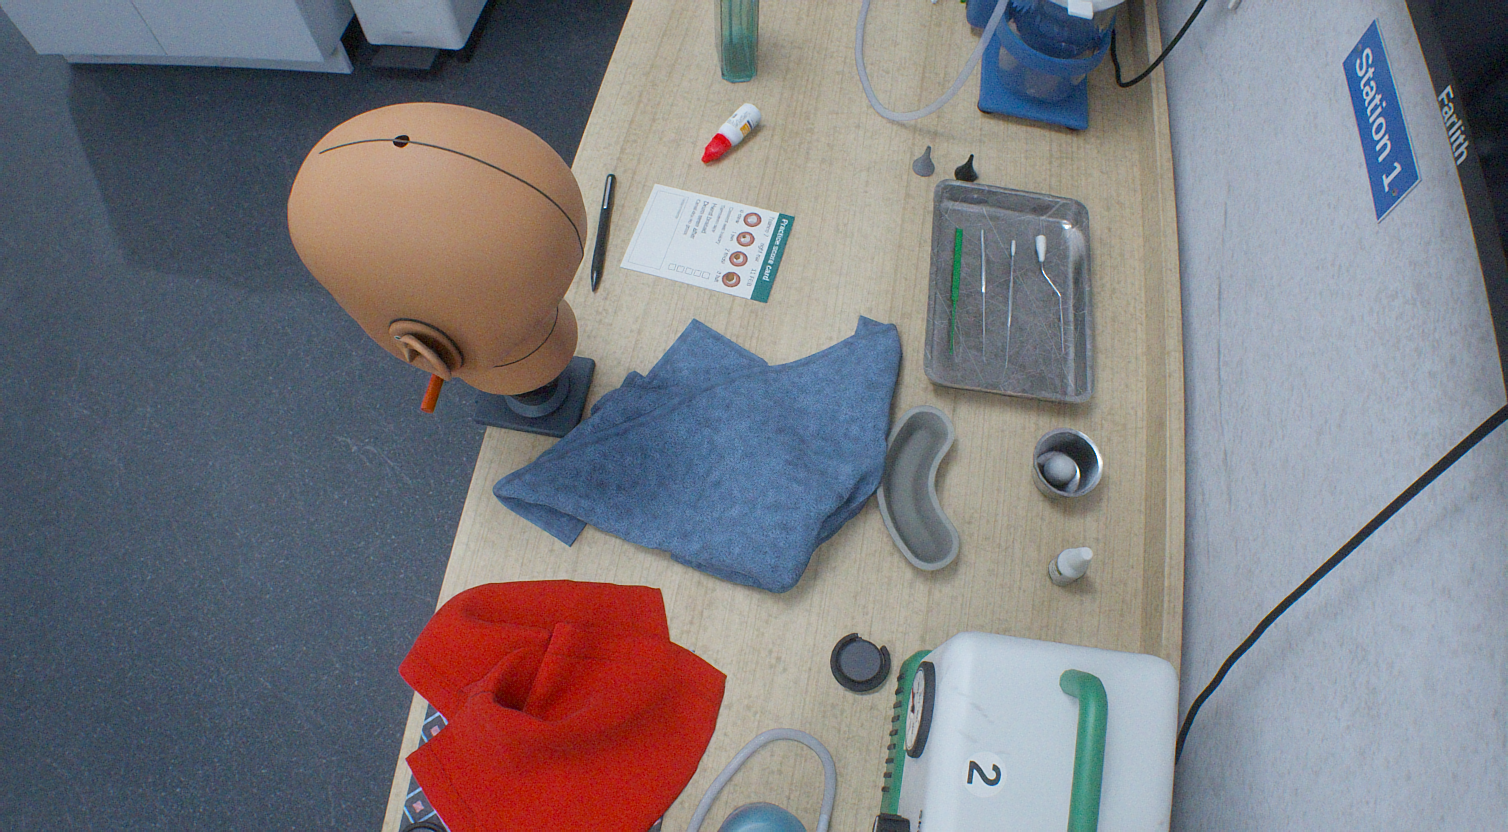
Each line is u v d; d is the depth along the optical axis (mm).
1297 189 645
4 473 1534
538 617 740
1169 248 850
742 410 792
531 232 518
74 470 1546
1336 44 594
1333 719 492
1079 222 891
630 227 893
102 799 1317
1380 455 497
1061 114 946
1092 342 828
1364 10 554
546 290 551
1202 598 712
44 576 1461
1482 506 396
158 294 1701
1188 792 659
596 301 859
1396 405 487
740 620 750
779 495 740
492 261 511
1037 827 513
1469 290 427
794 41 999
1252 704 595
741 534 734
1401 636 444
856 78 980
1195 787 650
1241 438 693
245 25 1724
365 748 1390
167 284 1711
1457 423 426
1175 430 775
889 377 808
